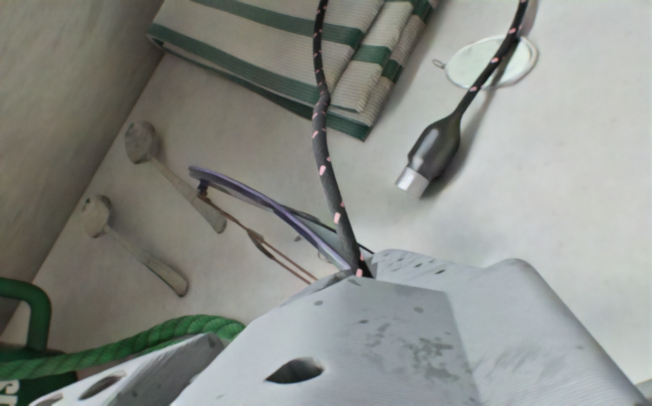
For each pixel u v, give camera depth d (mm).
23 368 271
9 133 357
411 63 236
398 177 219
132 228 337
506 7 214
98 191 384
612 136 171
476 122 205
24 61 345
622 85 175
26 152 368
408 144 222
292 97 243
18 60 342
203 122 327
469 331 50
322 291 57
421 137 201
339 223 125
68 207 402
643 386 57
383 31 229
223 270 268
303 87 241
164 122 357
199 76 348
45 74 355
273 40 268
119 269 330
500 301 53
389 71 228
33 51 345
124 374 62
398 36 227
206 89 337
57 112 369
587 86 182
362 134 234
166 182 330
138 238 329
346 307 53
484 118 203
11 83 345
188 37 325
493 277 59
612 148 170
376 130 236
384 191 221
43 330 315
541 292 52
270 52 266
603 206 166
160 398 60
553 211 175
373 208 222
